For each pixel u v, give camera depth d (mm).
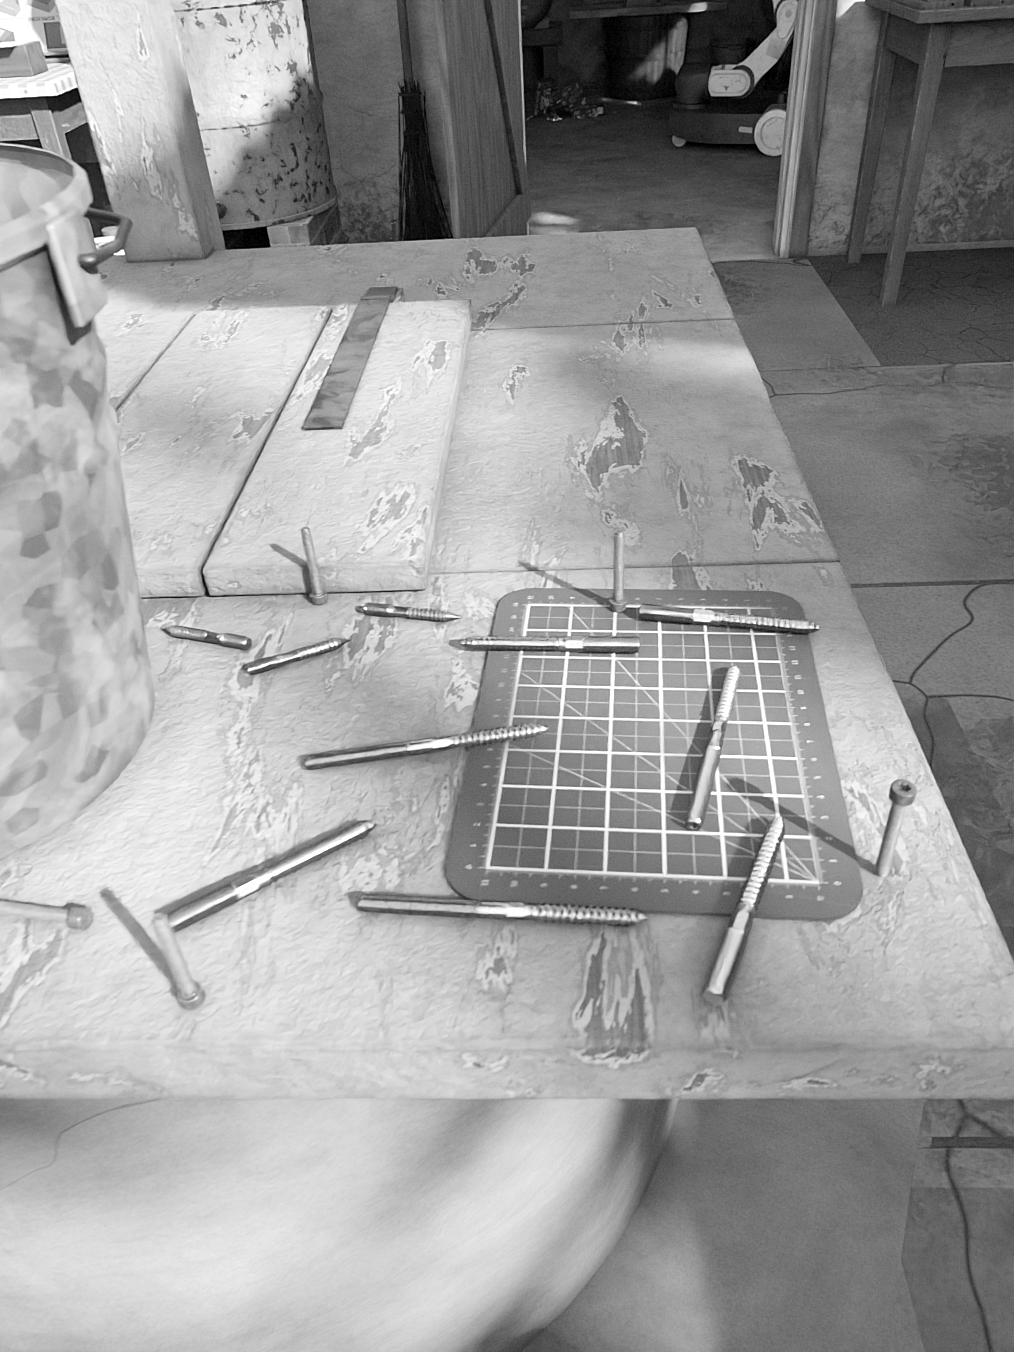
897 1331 953
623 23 6068
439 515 688
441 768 489
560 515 679
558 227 4080
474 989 390
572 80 6772
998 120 3318
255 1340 709
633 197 4398
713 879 423
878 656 540
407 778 485
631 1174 977
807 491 687
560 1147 784
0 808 438
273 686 547
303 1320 713
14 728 420
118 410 806
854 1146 1090
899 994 378
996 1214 1030
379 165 3456
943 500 2179
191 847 457
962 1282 983
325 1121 582
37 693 422
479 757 490
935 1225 1025
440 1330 820
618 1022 375
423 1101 621
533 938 407
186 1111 528
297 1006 388
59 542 402
